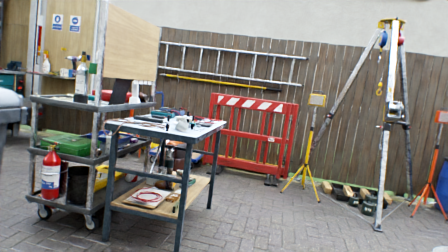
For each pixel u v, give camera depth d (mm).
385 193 3965
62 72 3949
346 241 2647
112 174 2086
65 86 4246
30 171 2226
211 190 2891
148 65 2701
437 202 3485
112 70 2173
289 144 3958
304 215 3091
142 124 2063
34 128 2184
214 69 4464
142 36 2520
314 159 4321
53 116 5061
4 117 930
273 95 4338
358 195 3962
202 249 2219
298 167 4376
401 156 4100
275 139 3943
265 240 2470
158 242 2234
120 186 2715
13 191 2736
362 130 4162
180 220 2023
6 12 4421
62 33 4174
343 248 2519
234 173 4189
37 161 3628
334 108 3915
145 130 1961
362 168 4211
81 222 2370
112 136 2057
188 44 4502
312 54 4185
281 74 4288
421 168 4068
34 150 2187
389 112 3139
